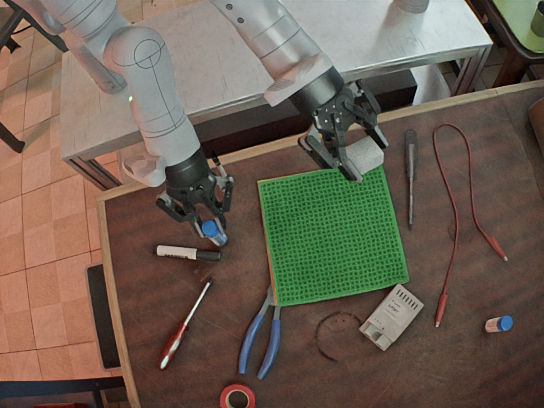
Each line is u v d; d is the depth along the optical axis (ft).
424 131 2.719
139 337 2.542
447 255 2.455
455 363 2.245
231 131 3.893
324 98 1.753
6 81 5.716
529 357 2.159
